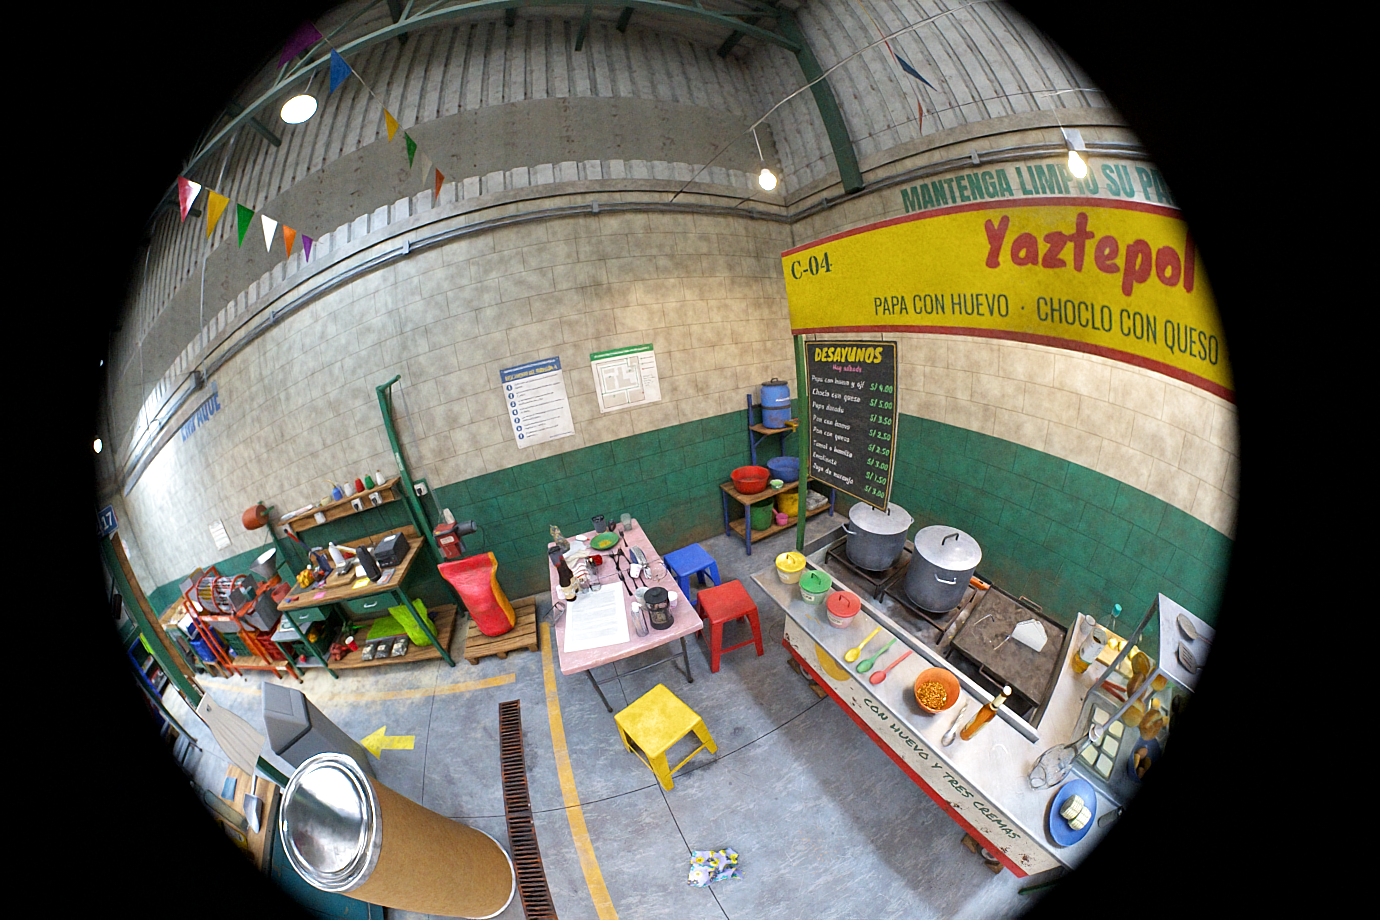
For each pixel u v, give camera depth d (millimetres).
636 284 2205
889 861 389
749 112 1998
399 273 1523
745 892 471
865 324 718
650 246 2143
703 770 1123
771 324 2705
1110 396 521
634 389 2441
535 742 1305
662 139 1881
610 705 1563
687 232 2197
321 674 1375
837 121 1323
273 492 1397
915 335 1782
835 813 735
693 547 2283
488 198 1578
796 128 1843
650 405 2529
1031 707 345
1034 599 1097
